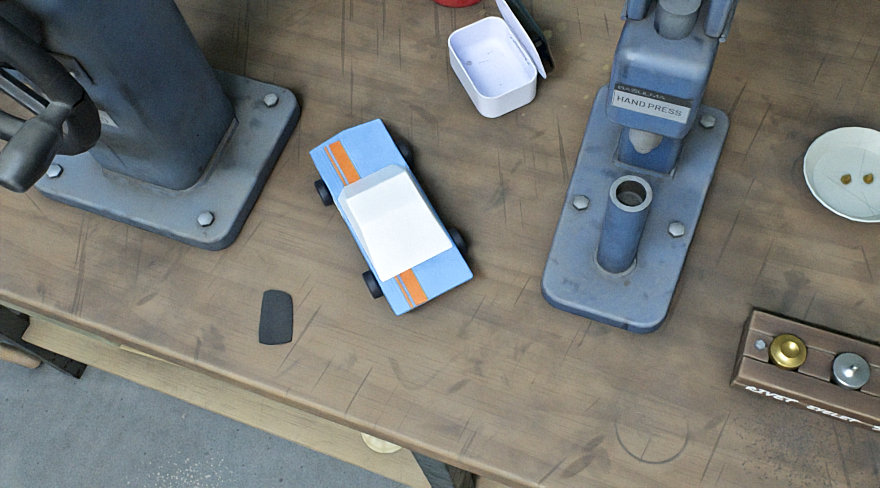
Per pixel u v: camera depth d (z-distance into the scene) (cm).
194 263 71.9
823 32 77.0
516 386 64.7
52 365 153.7
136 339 69.3
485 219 71.4
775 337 61.8
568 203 69.2
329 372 66.5
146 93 61.7
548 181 72.5
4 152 46.5
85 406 157.5
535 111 75.9
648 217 68.0
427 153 74.8
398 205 67.3
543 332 66.5
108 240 73.6
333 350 67.3
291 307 69.1
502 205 71.9
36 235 74.5
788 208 69.5
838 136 70.5
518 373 65.2
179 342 68.7
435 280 66.2
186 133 68.3
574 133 74.5
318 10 83.4
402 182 68.2
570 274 66.3
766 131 72.9
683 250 66.4
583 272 66.3
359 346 67.3
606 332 66.0
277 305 69.3
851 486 59.4
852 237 67.8
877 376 59.8
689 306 66.4
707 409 62.7
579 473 61.4
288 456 150.0
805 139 72.2
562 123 75.0
